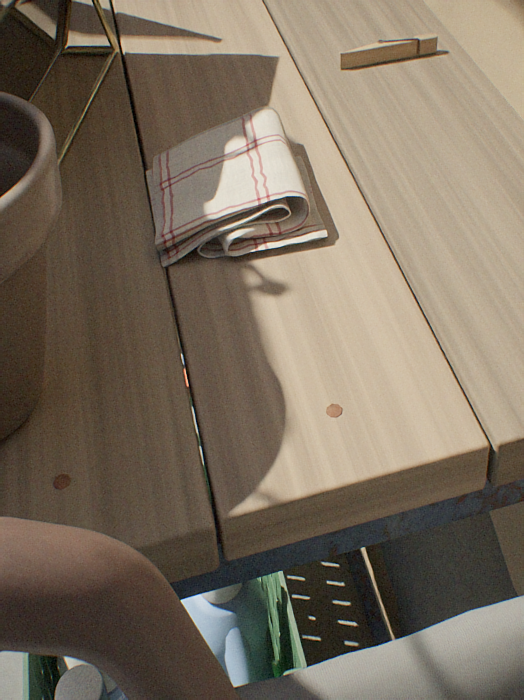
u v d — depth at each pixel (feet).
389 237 1.526
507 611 1.198
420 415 1.225
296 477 1.161
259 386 1.283
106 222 1.598
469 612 1.227
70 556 0.572
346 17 2.153
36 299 1.157
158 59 2.051
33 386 1.224
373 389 1.266
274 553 1.235
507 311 1.367
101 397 1.286
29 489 1.173
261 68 1.989
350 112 1.827
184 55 2.057
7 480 1.186
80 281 1.481
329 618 4.167
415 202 1.587
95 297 1.449
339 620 4.156
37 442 1.231
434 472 1.182
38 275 1.145
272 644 4.012
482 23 1.962
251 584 3.279
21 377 1.181
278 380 1.290
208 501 1.147
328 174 1.667
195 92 1.927
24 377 1.188
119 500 1.151
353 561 3.712
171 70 2.007
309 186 1.623
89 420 1.255
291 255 1.498
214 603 3.187
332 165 1.688
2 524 0.570
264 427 1.226
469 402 1.261
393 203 1.588
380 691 1.141
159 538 1.108
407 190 1.615
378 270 1.456
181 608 0.635
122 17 2.229
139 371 1.320
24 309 1.130
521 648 1.177
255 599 3.260
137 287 1.461
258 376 1.298
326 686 1.142
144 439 1.224
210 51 2.064
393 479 1.168
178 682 0.637
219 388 1.285
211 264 1.493
